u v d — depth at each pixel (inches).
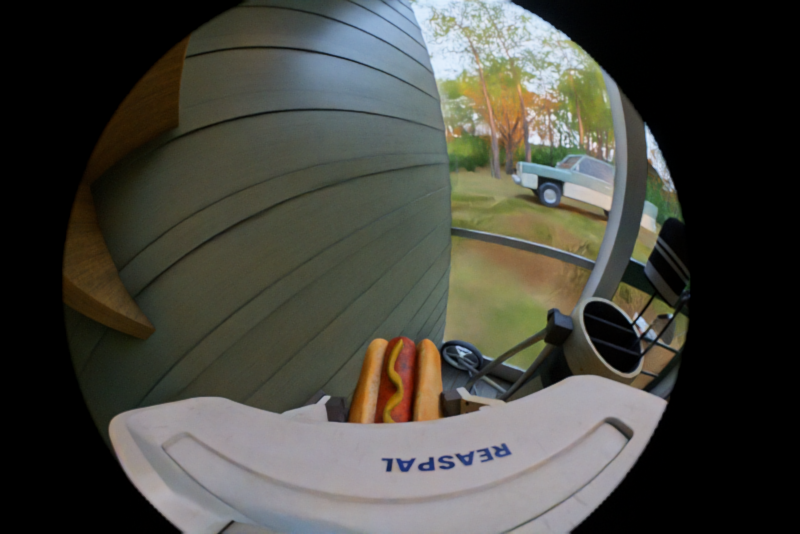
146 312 3.43
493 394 34.69
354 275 12.73
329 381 13.13
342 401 3.99
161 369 3.90
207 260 5.45
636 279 8.50
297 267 9.08
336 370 13.72
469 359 41.12
